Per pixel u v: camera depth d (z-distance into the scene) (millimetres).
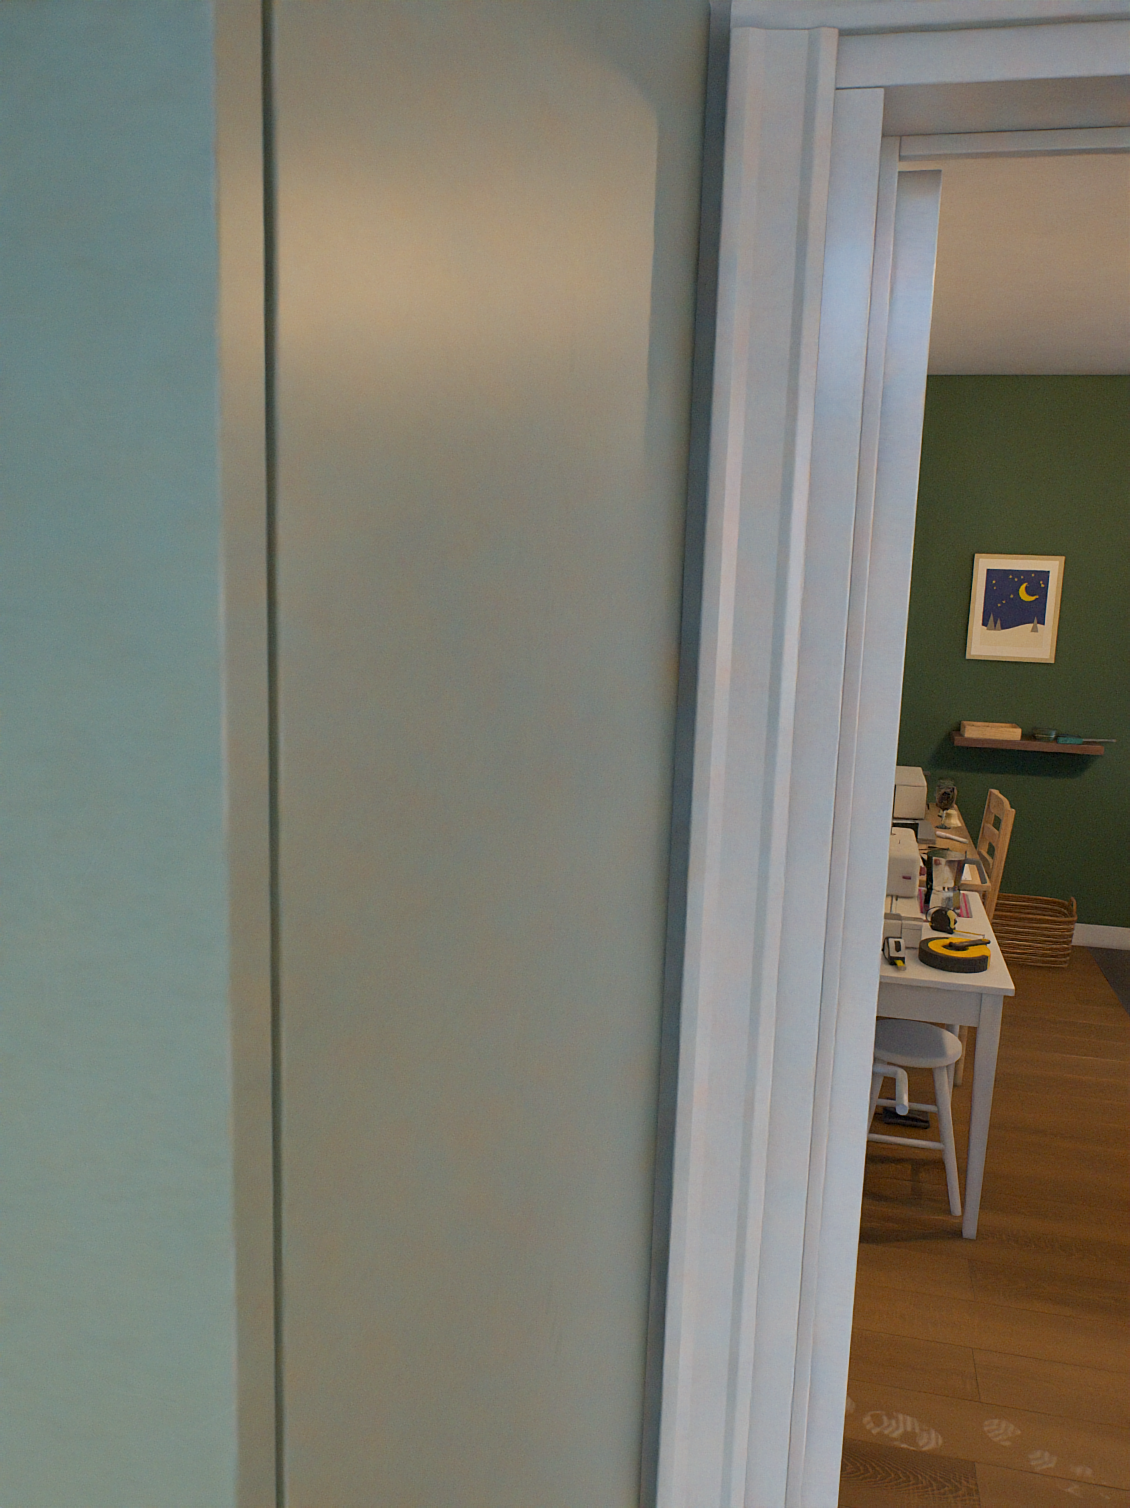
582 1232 607
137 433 215
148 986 233
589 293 479
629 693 634
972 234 3209
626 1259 768
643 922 739
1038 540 5636
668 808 816
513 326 378
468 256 331
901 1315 2945
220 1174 236
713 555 787
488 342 354
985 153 817
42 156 211
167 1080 235
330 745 263
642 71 553
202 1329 242
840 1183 1017
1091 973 5473
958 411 5627
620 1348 769
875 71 740
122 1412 250
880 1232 3306
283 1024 250
